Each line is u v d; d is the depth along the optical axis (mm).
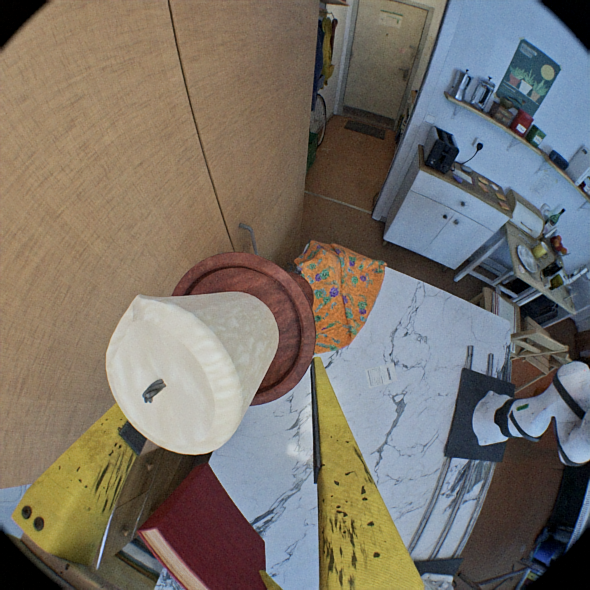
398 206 1448
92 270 172
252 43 214
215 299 63
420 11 1142
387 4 1223
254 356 56
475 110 725
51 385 136
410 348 639
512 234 1041
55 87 61
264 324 78
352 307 678
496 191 1058
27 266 100
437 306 703
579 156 520
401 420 545
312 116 2227
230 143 312
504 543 600
